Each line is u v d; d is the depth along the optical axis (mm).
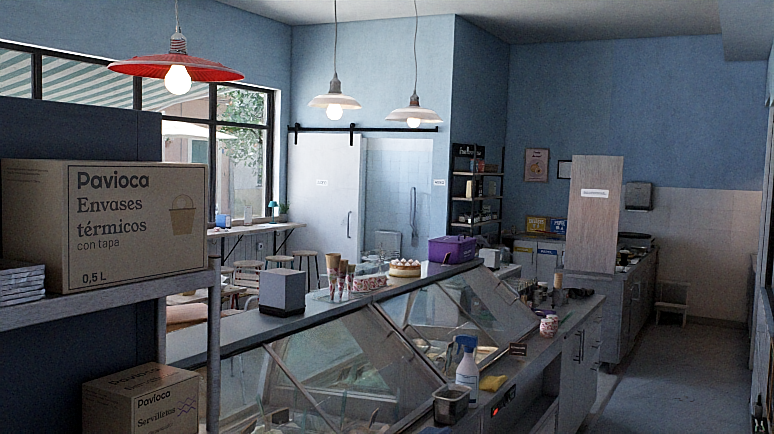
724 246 7865
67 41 5491
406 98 7514
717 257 7907
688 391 5576
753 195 7696
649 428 4749
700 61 7872
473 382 2504
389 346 2693
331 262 2583
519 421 3420
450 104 7274
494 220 7983
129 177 1086
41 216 1008
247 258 7717
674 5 6518
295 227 7861
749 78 7649
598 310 4815
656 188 8173
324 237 8064
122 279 1088
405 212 9776
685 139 7996
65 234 991
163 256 1161
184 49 1893
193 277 1219
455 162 7497
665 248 8166
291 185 8244
